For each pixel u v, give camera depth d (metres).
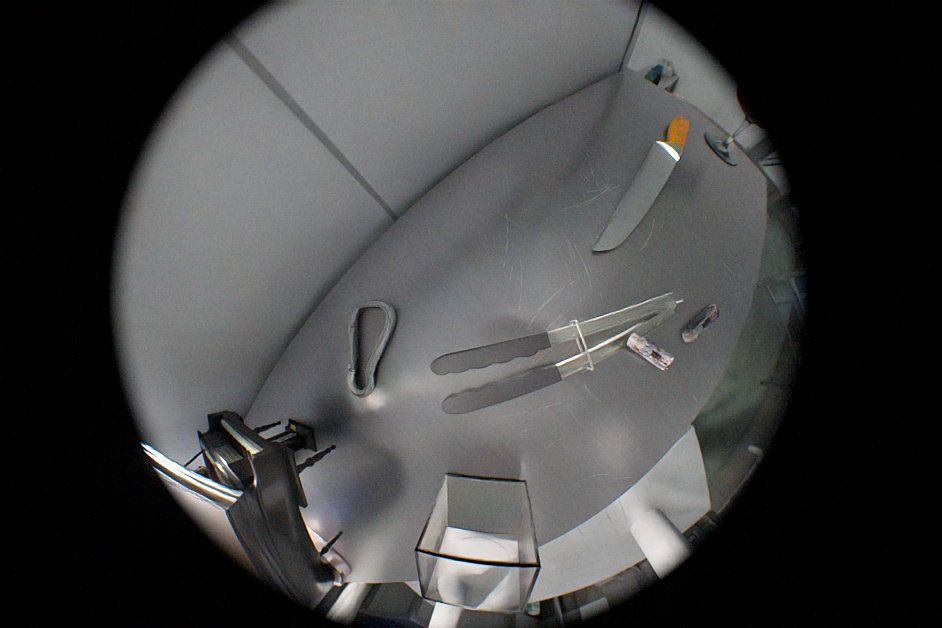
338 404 0.164
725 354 0.089
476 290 0.156
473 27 0.075
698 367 0.097
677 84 0.779
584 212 0.148
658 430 0.098
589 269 0.139
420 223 0.181
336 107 0.083
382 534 0.124
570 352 0.131
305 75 0.055
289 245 0.134
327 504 0.143
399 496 0.133
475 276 0.159
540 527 0.100
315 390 0.174
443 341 0.154
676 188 0.127
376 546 0.120
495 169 0.176
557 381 0.119
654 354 0.102
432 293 0.164
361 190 0.150
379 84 0.087
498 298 0.151
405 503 0.130
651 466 0.090
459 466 0.130
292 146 0.083
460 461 0.131
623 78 0.169
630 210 0.131
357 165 0.129
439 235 0.174
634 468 0.095
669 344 0.110
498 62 0.113
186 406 0.101
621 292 0.129
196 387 0.110
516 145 0.177
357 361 0.164
